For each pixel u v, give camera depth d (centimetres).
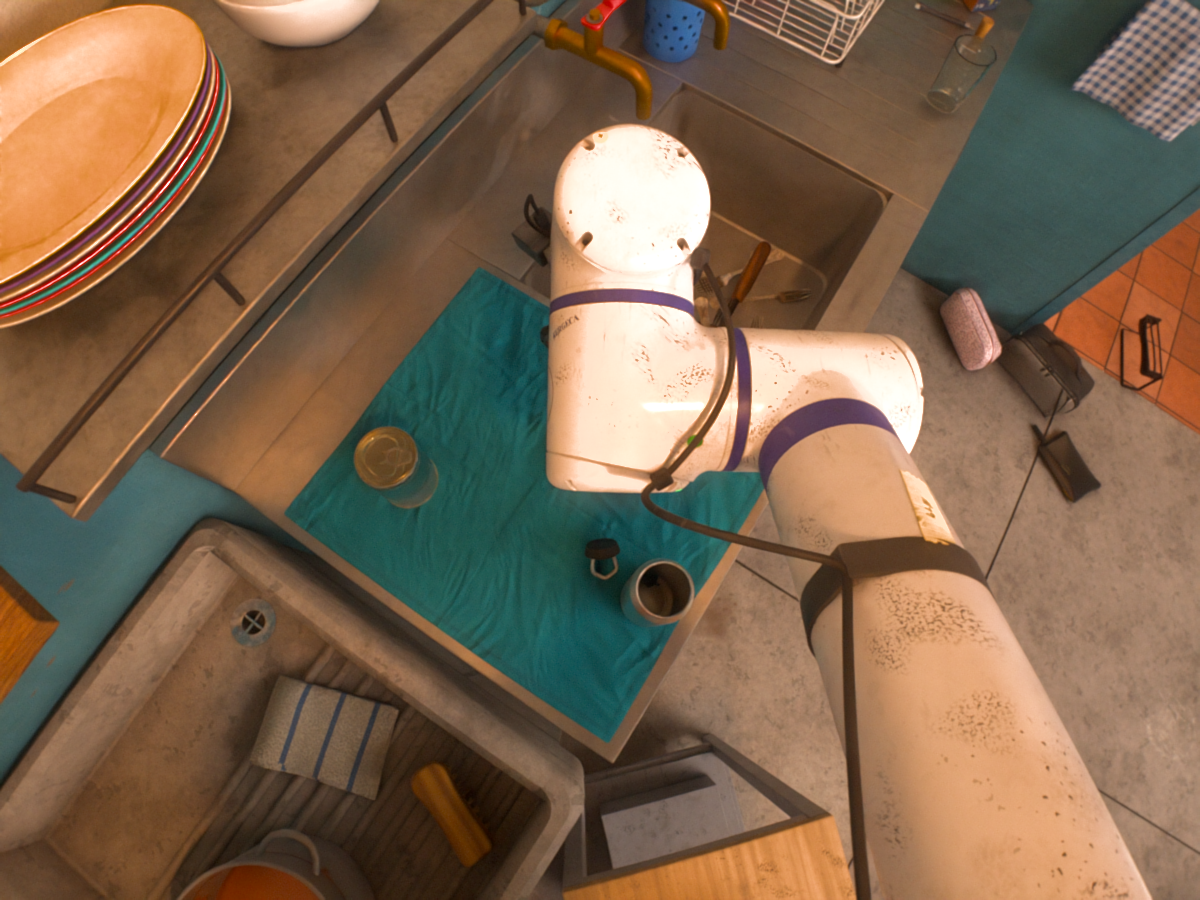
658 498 81.4
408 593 77.0
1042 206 150.6
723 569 79.1
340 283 76.3
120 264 30.0
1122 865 17.2
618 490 38.9
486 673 74.7
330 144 30.8
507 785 81.3
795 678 159.8
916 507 29.2
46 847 75.3
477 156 86.8
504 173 95.9
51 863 73.5
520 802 80.7
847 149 99.5
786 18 108.2
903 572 26.3
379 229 77.0
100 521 64.5
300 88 36.0
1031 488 176.7
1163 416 185.1
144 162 28.5
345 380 85.1
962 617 24.2
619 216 37.5
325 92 35.9
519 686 74.3
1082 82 115.8
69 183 29.8
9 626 30.2
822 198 106.7
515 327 88.0
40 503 56.1
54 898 68.8
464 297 89.2
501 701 98.4
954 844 18.7
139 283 31.9
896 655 24.0
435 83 36.3
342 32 35.3
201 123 31.1
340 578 109.9
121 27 31.5
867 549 27.6
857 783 19.8
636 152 37.7
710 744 142.2
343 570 77.7
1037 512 174.6
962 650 23.1
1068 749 20.4
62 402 29.8
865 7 94.5
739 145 107.4
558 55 89.6
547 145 97.7
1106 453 180.7
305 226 33.1
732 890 75.7
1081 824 17.9
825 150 99.2
